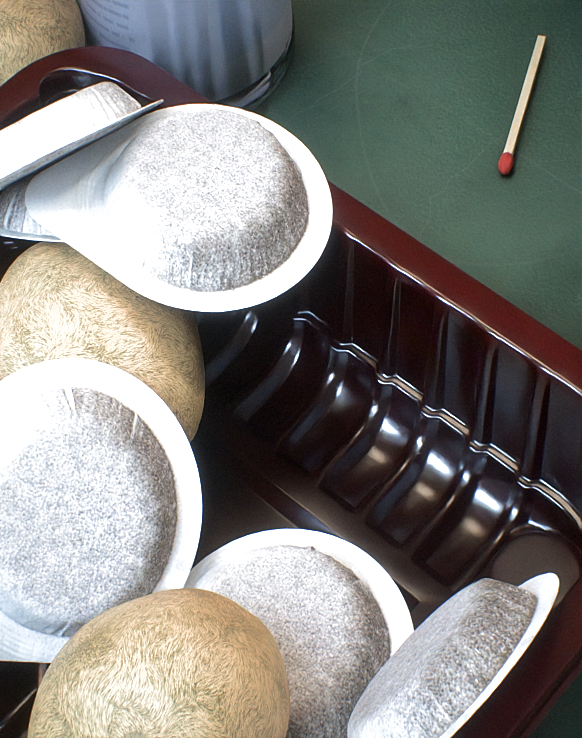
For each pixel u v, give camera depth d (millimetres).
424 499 397
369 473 403
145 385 374
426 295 383
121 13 446
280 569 374
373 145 463
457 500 393
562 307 426
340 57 484
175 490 377
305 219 393
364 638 364
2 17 439
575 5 488
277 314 422
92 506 365
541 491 381
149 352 379
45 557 364
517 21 486
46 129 385
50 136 384
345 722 359
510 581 373
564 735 361
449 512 392
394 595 379
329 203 398
